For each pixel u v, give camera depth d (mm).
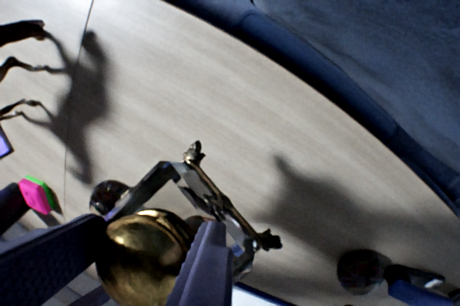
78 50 217
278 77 197
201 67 206
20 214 365
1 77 176
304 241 292
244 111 220
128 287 86
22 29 157
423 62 110
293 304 382
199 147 176
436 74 108
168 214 105
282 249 308
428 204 225
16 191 363
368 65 189
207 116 230
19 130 305
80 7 190
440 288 300
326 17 152
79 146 289
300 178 245
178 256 93
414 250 265
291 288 356
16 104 238
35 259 63
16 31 153
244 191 268
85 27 202
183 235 103
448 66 89
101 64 221
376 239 267
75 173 321
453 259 260
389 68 162
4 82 261
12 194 353
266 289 371
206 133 240
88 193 337
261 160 243
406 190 223
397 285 258
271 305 384
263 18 413
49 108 267
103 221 113
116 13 190
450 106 126
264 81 201
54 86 247
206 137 243
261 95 208
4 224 324
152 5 182
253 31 423
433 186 627
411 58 118
